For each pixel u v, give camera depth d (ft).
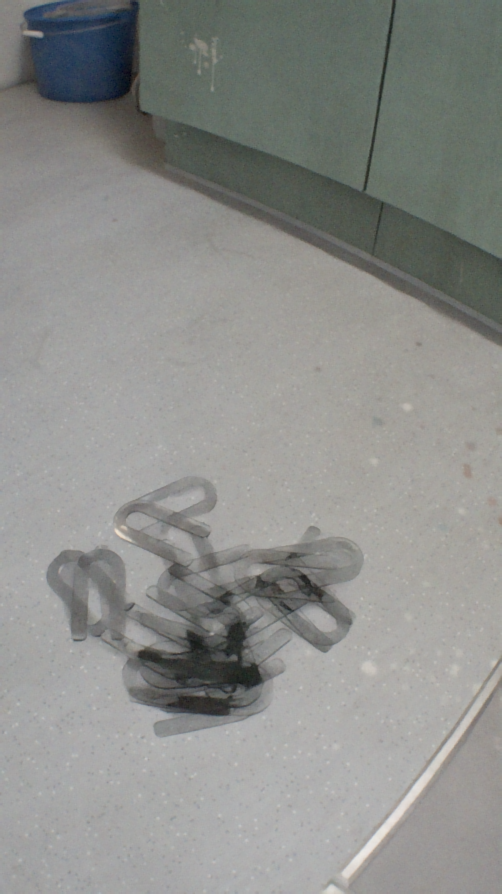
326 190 3.220
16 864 1.347
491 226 2.470
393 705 1.769
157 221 3.463
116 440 2.386
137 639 1.869
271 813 1.533
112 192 3.695
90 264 3.149
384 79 2.364
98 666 1.797
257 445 2.413
